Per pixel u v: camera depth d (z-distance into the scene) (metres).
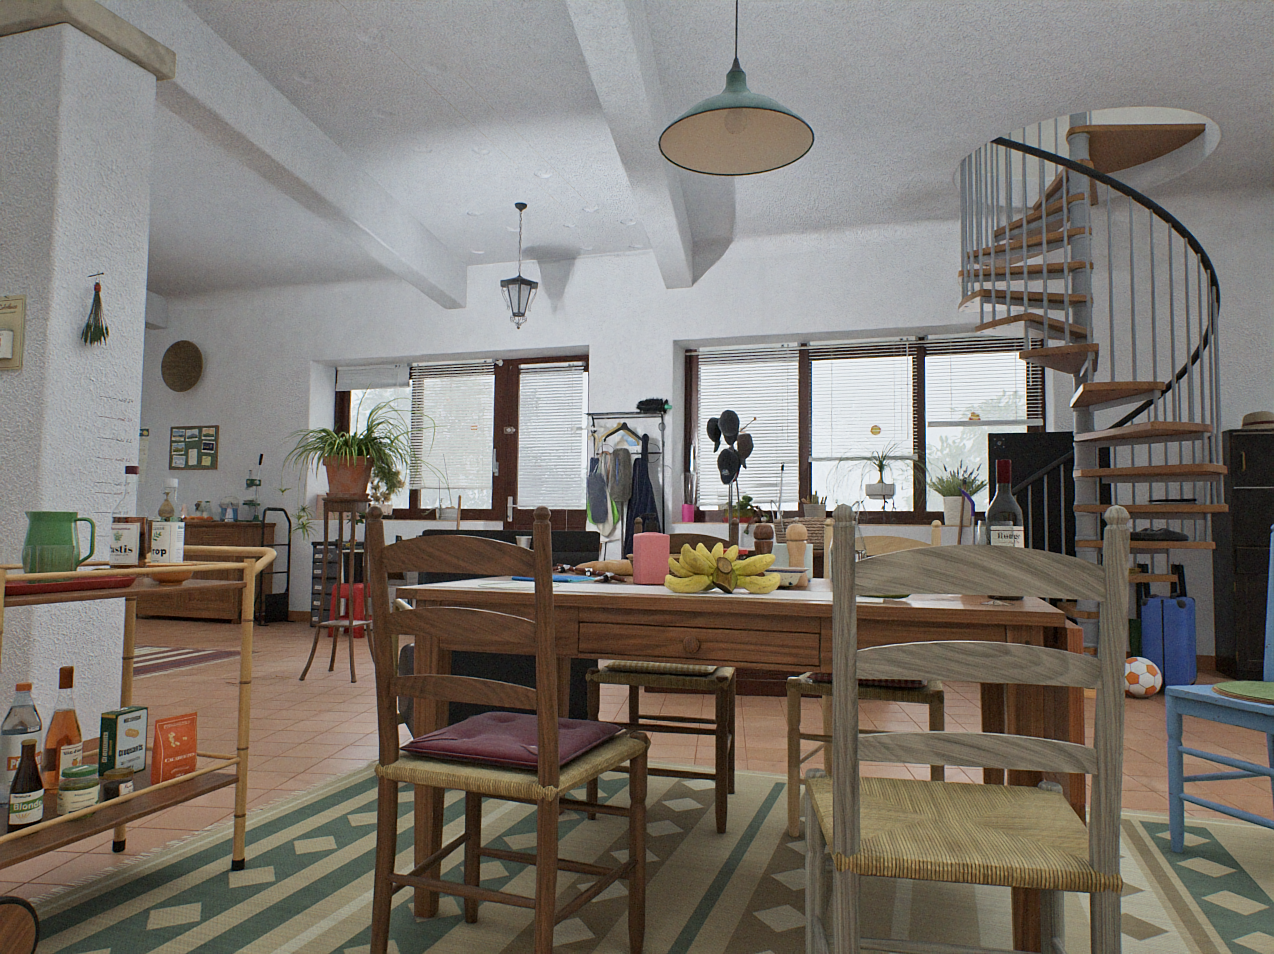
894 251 6.519
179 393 8.547
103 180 3.257
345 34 4.050
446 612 1.543
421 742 1.662
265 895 2.076
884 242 6.546
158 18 3.659
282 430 8.139
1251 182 5.627
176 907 2.006
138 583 2.163
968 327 6.444
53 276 3.070
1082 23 3.893
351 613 4.989
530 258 7.403
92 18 3.169
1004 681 1.140
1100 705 1.140
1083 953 1.838
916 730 3.888
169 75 3.502
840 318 6.612
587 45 3.497
